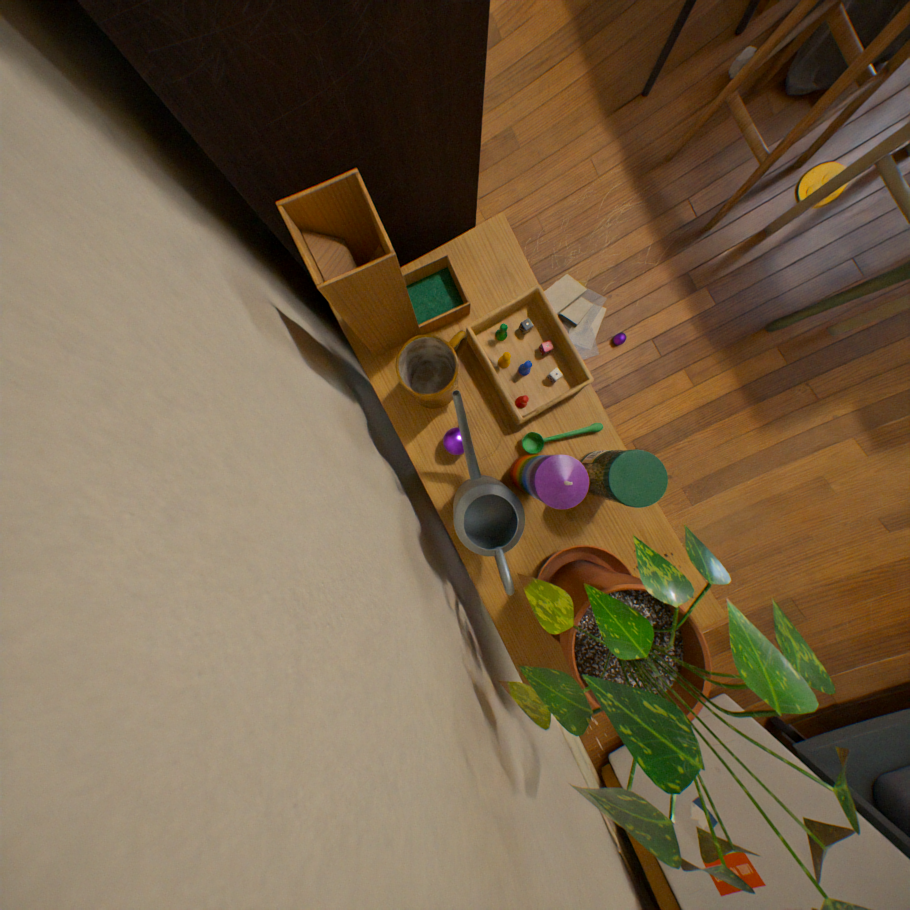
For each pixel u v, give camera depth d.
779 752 0.901
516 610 0.434
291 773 0.123
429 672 0.266
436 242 0.495
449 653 0.334
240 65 0.254
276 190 0.326
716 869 0.234
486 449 0.441
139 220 0.212
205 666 0.110
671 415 1.120
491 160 1.148
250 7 0.238
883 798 0.936
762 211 1.140
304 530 0.192
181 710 0.101
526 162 1.148
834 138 1.146
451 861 0.194
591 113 1.152
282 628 0.144
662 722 0.207
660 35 1.157
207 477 0.146
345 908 0.127
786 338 1.127
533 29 1.159
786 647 0.231
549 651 0.432
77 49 0.279
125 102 0.300
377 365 0.445
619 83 1.154
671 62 1.155
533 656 0.432
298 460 0.227
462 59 0.313
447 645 0.339
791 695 0.201
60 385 0.116
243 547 0.145
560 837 0.437
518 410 0.436
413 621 0.282
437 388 0.438
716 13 1.158
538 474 0.295
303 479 0.220
